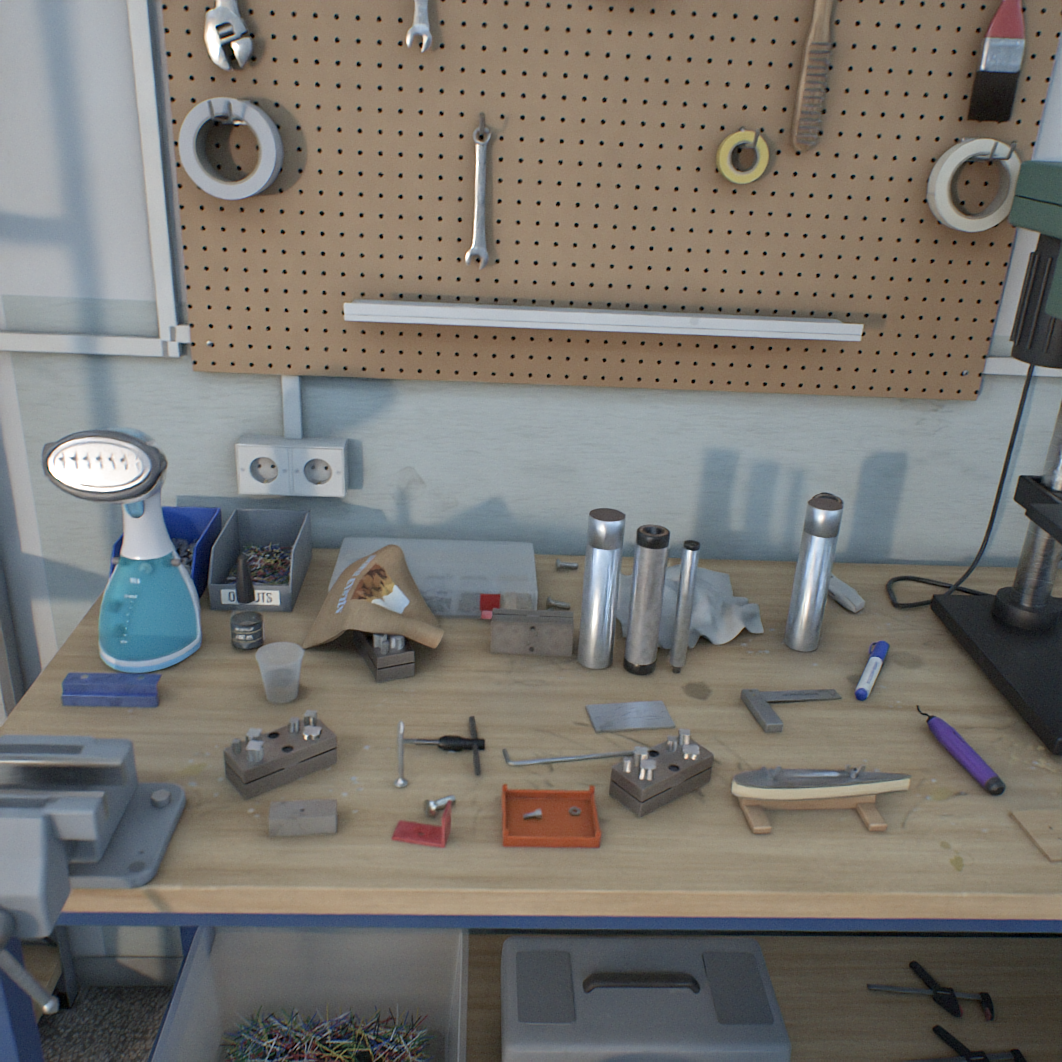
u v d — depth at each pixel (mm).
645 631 1206
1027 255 1407
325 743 1028
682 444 1497
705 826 985
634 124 1298
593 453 1498
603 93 1282
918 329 1420
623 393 1463
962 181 1342
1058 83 1319
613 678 1223
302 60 1254
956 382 1453
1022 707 1171
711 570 1513
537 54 1261
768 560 1580
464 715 1137
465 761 1060
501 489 1515
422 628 1192
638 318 1300
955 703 1210
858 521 1559
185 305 1388
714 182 1330
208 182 1249
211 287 1359
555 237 1350
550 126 1295
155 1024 1803
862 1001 1701
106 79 1273
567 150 1308
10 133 1294
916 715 1182
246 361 1400
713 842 964
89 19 1246
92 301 1381
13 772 829
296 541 1355
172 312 1376
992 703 1214
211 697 1144
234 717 1111
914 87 1294
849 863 947
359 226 1335
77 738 856
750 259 1372
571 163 1314
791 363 1432
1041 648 1281
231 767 998
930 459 1523
